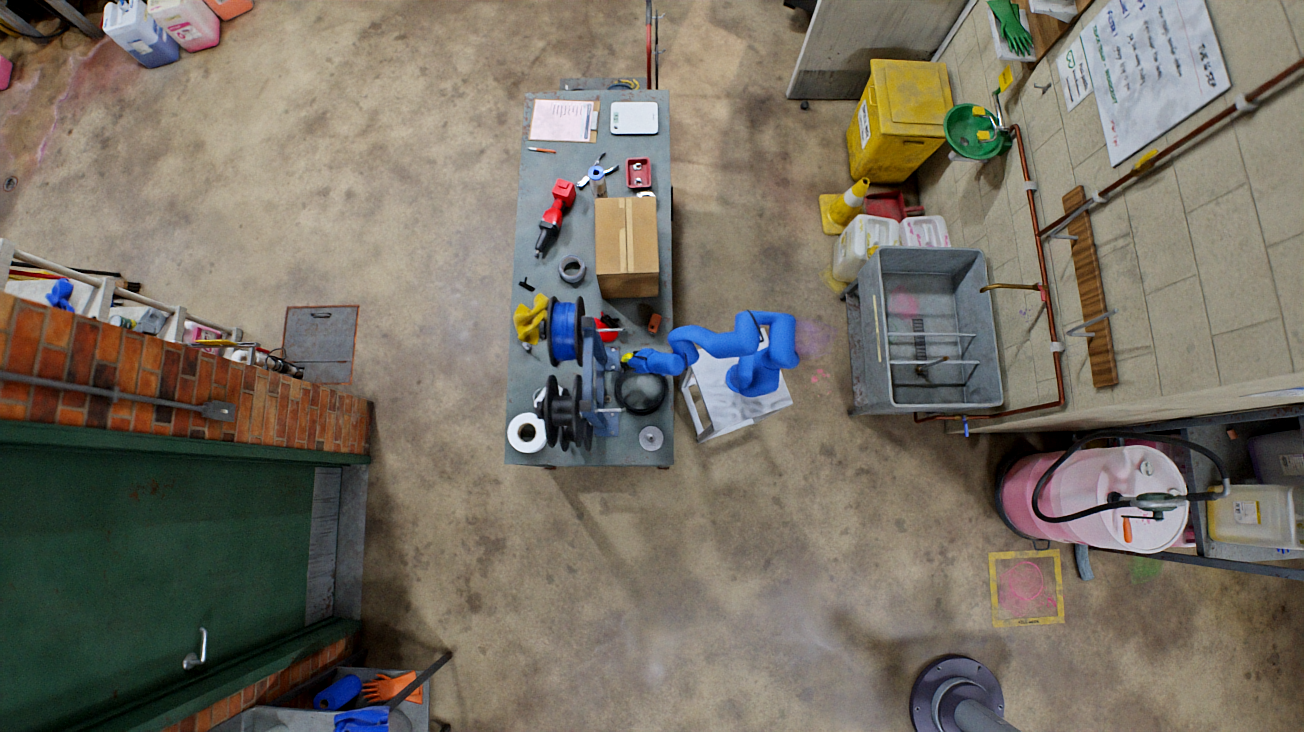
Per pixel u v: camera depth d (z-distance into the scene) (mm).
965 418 2519
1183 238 1547
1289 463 2134
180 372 1723
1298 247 1219
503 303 3189
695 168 3344
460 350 3138
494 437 3046
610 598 2886
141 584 1692
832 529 2945
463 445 3038
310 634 2542
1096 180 1892
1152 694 2755
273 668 2125
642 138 2431
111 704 1552
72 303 2233
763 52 3507
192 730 1702
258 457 2097
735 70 3480
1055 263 2132
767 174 3336
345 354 3139
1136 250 1727
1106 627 2827
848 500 2973
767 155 3361
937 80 2789
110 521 1591
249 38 3572
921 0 2636
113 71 3543
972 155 2334
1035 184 2225
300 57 3533
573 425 1663
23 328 1223
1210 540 2250
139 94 3500
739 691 2793
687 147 3372
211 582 2005
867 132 2989
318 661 2460
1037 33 2133
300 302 3199
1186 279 1542
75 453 1483
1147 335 1692
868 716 2761
